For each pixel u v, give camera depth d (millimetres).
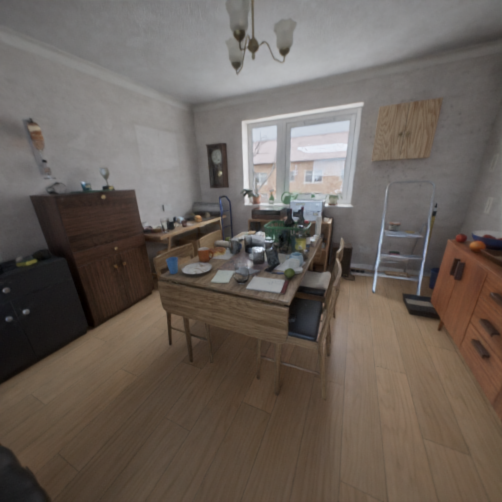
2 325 1513
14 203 1787
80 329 1979
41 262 1725
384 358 1666
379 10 1571
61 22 1561
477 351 1215
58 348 1882
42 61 1840
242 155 3425
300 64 2293
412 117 2389
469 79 2195
